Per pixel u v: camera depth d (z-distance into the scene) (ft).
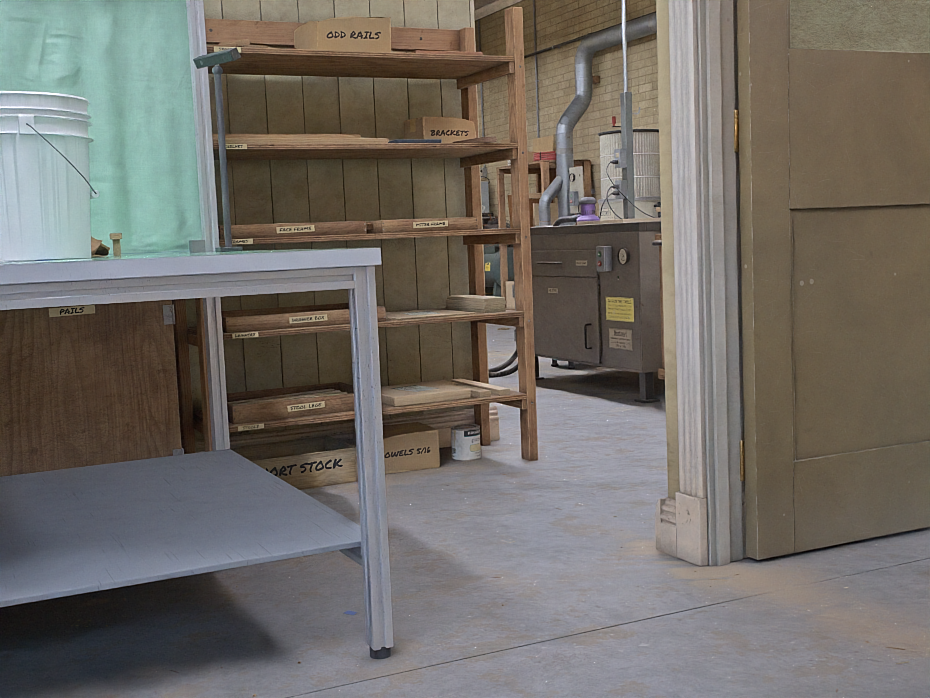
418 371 14.607
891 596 8.226
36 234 8.039
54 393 11.091
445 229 13.058
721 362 8.979
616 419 16.347
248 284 6.876
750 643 7.416
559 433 15.407
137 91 10.638
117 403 11.354
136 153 10.687
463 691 6.828
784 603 8.162
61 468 11.169
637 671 7.024
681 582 8.736
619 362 18.156
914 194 9.551
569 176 31.161
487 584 8.890
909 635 7.447
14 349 10.906
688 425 9.162
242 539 7.597
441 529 10.617
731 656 7.206
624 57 21.644
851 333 9.421
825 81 9.063
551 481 12.462
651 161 29.185
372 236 12.529
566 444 14.589
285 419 12.333
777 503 9.168
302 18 13.626
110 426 11.341
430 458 13.414
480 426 14.741
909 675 6.803
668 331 9.387
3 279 6.217
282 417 12.381
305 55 12.091
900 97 9.407
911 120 9.477
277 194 13.643
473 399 13.233
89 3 10.396
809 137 9.037
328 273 7.061
